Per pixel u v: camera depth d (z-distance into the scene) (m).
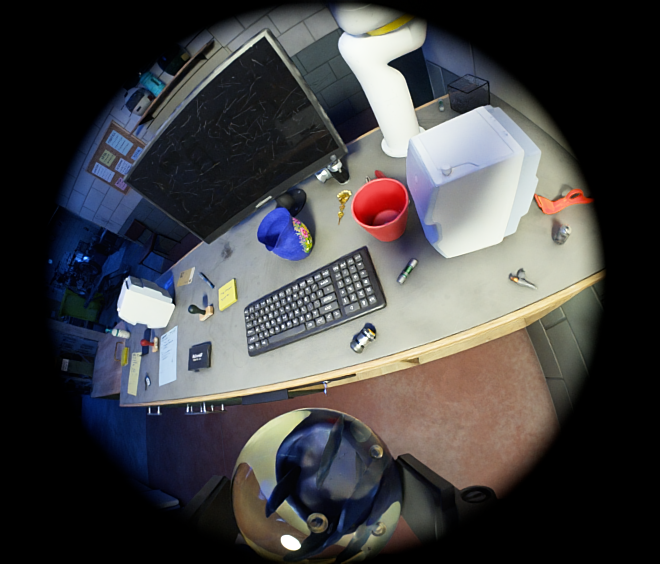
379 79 0.362
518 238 0.336
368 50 0.310
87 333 2.215
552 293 0.282
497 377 0.933
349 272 0.471
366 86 0.391
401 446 1.038
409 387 1.137
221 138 0.399
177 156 0.410
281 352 0.510
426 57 0.651
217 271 0.765
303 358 0.476
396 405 1.135
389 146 0.541
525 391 0.839
